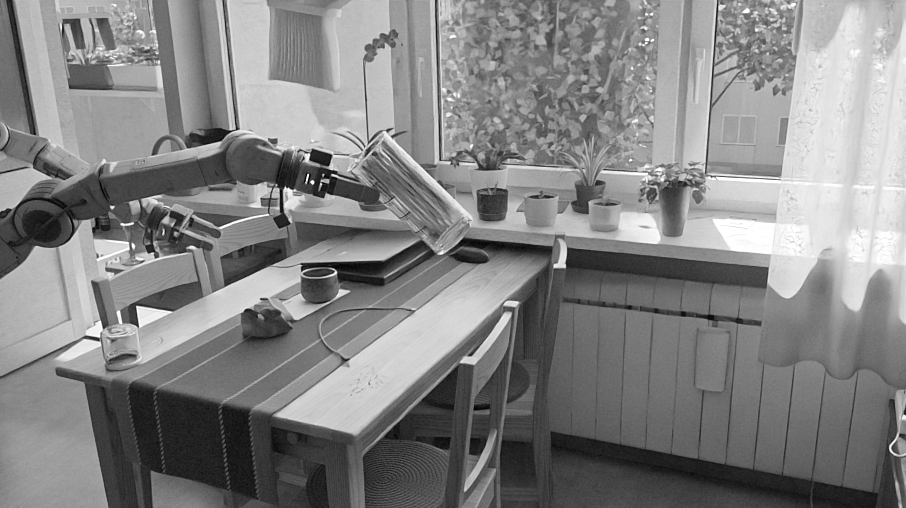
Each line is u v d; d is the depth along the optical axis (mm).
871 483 2245
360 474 1487
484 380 1501
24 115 3419
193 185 1266
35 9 3431
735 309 2260
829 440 2258
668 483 2512
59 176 1854
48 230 1257
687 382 2378
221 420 1490
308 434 1414
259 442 1458
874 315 2122
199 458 1547
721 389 2306
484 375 1494
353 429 1389
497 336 1527
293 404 1483
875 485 2242
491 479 1759
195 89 3062
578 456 2674
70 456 2746
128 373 1621
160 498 2495
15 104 3448
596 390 2507
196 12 3026
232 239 2395
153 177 1252
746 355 2284
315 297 1952
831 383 2211
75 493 2532
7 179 3295
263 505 2447
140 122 5342
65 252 3603
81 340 3733
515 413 2035
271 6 2297
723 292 2278
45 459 2731
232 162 1241
